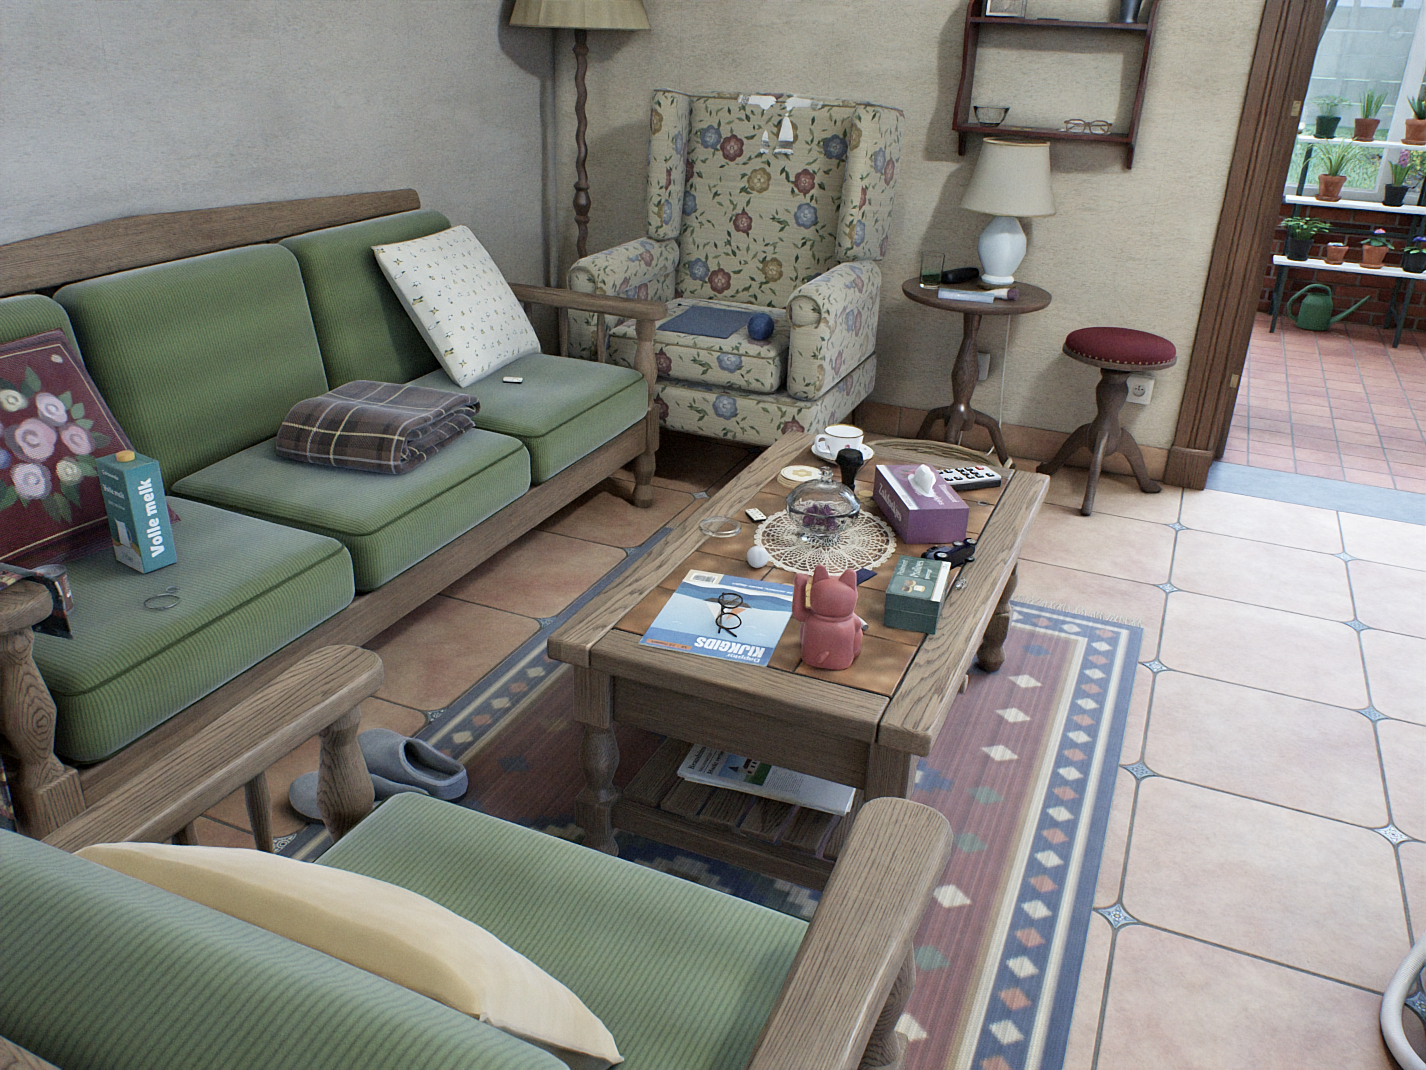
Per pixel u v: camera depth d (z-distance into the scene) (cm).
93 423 206.2
